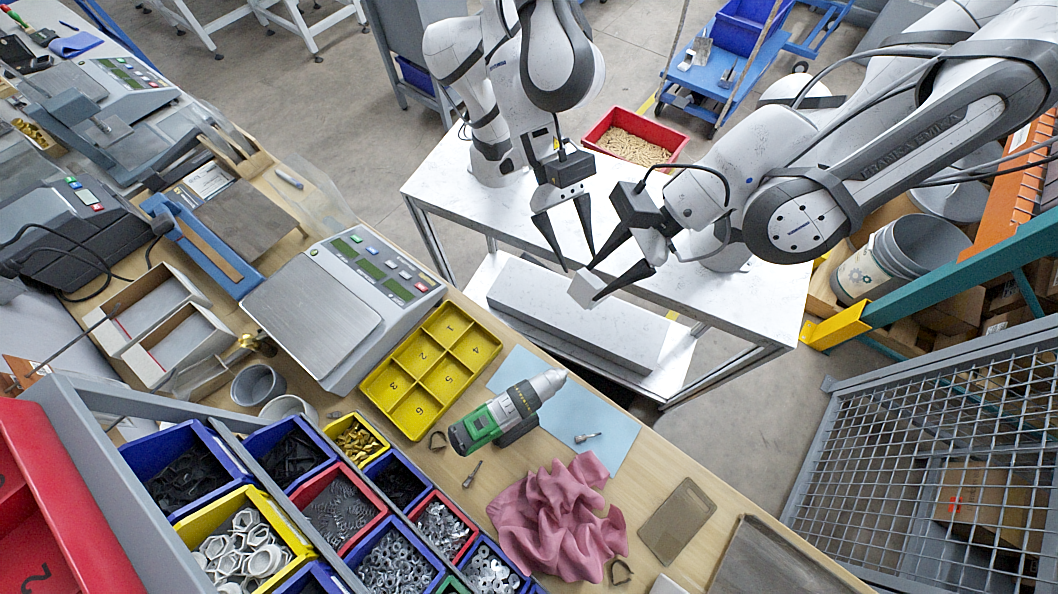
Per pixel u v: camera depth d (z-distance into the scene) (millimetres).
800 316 842
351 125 2527
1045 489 1336
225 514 389
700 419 1622
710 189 496
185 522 349
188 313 860
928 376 1218
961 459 1525
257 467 442
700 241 893
